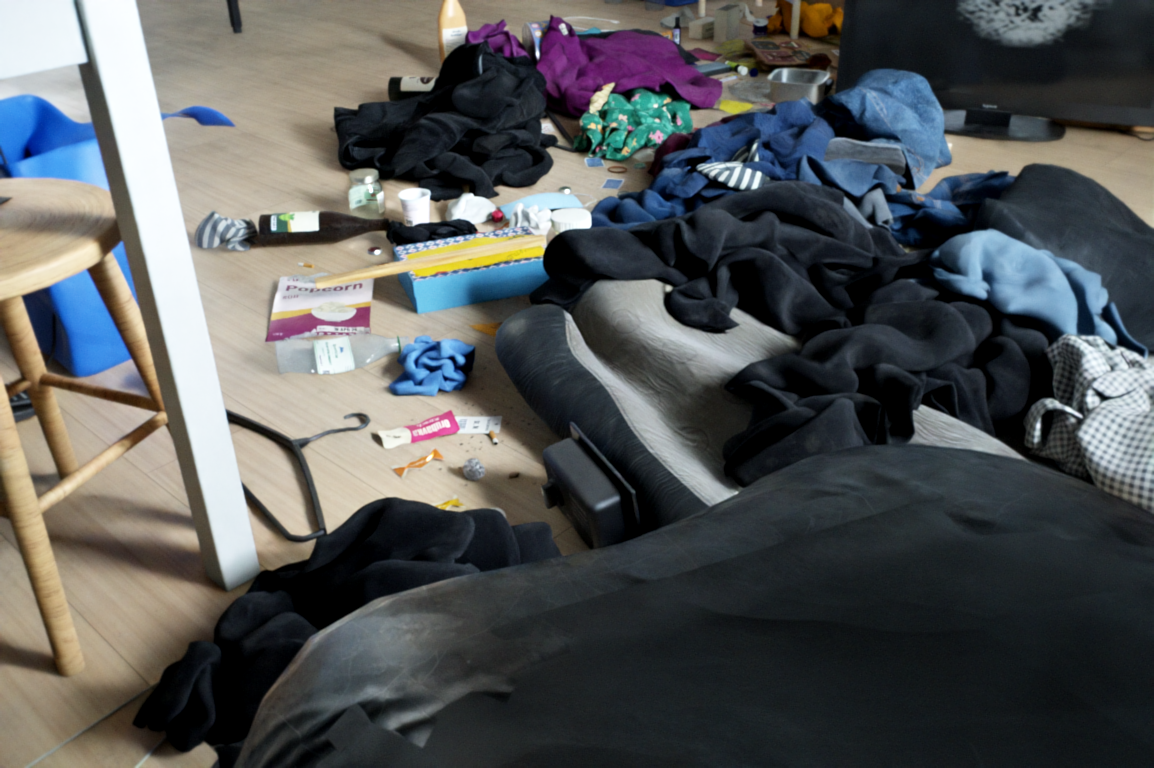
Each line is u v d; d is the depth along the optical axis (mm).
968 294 1686
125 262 1724
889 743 301
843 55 2825
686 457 1389
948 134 2742
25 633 1236
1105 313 1687
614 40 3286
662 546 402
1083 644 336
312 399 1674
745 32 3767
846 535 388
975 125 2757
